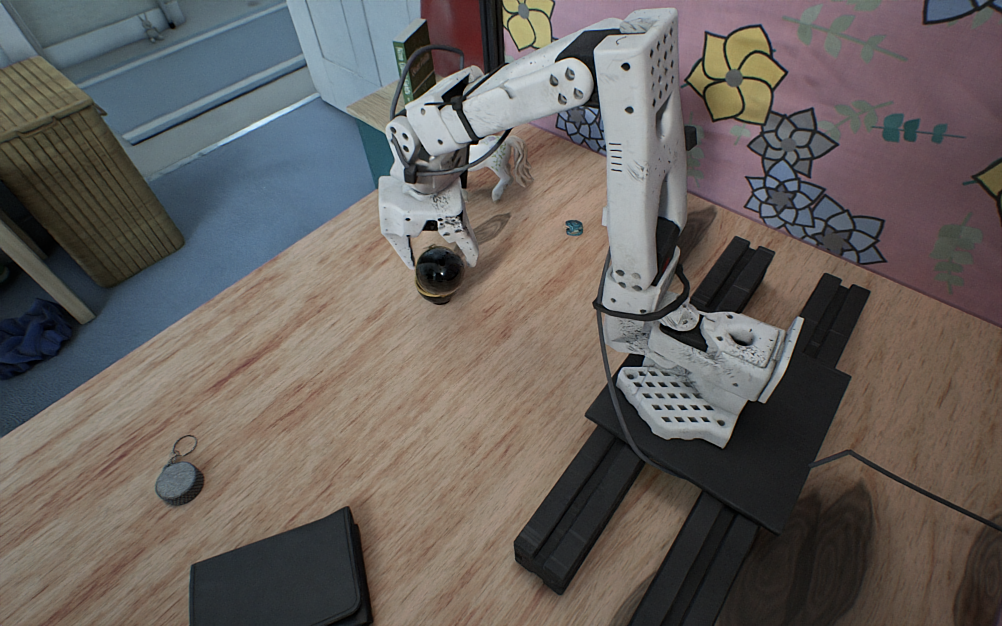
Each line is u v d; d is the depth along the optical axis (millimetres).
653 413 386
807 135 502
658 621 324
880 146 468
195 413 472
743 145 549
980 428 435
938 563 375
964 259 479
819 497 406
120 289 1599
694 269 554
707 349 365
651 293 341
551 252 578
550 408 461
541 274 558
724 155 570
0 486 437
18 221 1664
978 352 479
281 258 588
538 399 467
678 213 340
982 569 371
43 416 476
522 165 604
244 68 2406
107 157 1422
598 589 373
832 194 520
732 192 591
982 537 384
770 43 474
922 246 496
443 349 504
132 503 424
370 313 535
